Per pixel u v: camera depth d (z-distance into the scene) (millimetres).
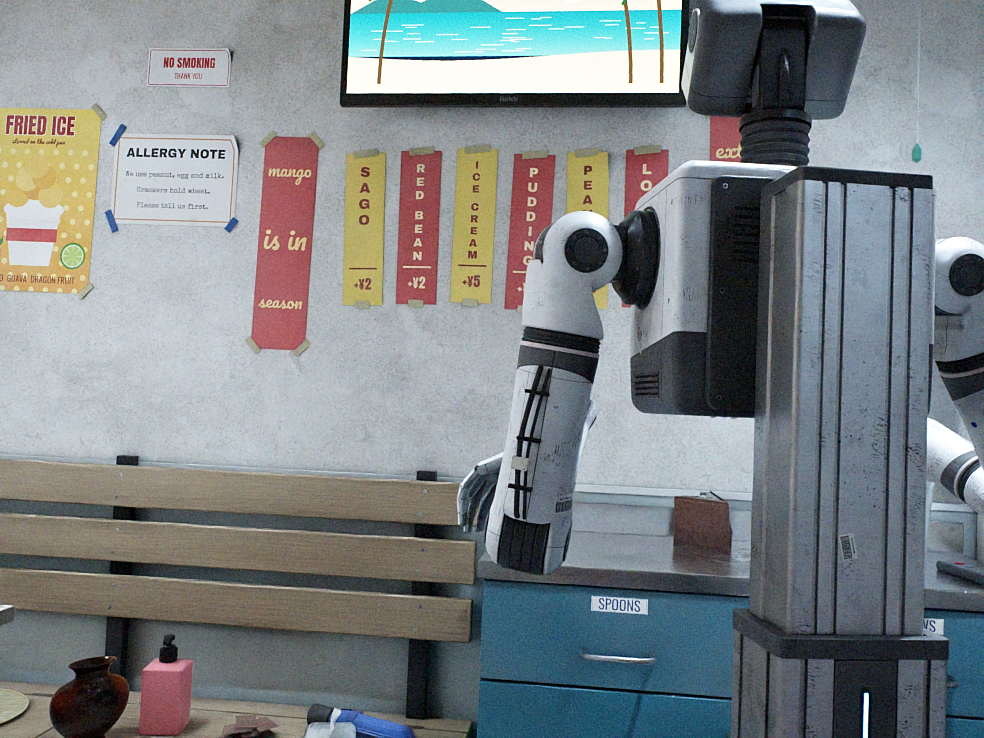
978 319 1009
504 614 1431
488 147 1907
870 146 1813
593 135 1883
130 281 1993
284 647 1907
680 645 1396
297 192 1954
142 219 1995
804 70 992
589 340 970
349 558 1845
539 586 1427
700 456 1825
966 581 1428
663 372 927
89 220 2010
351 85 1866
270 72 1976
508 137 1905
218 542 1880
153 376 1976
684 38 1787
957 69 1800
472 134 1914
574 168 1883
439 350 1901
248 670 1915
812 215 800
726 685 1385
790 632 784
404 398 1905
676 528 1743
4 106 2051
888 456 801
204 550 1883
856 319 801
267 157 1967
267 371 1944
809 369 794
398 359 1910
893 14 1820
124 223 2000
